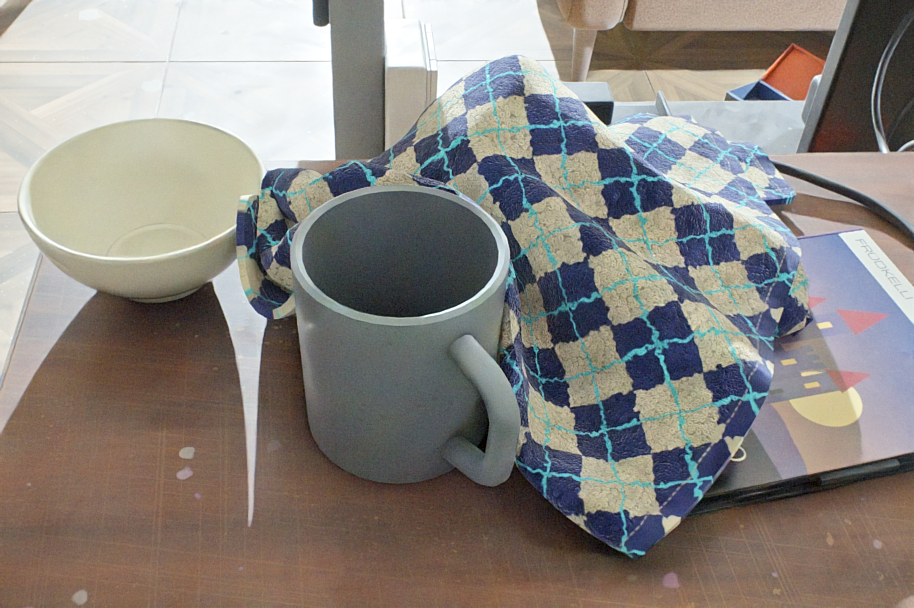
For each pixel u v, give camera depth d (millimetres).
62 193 492
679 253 456
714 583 390
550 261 435
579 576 389
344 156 830
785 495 419
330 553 391
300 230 384
